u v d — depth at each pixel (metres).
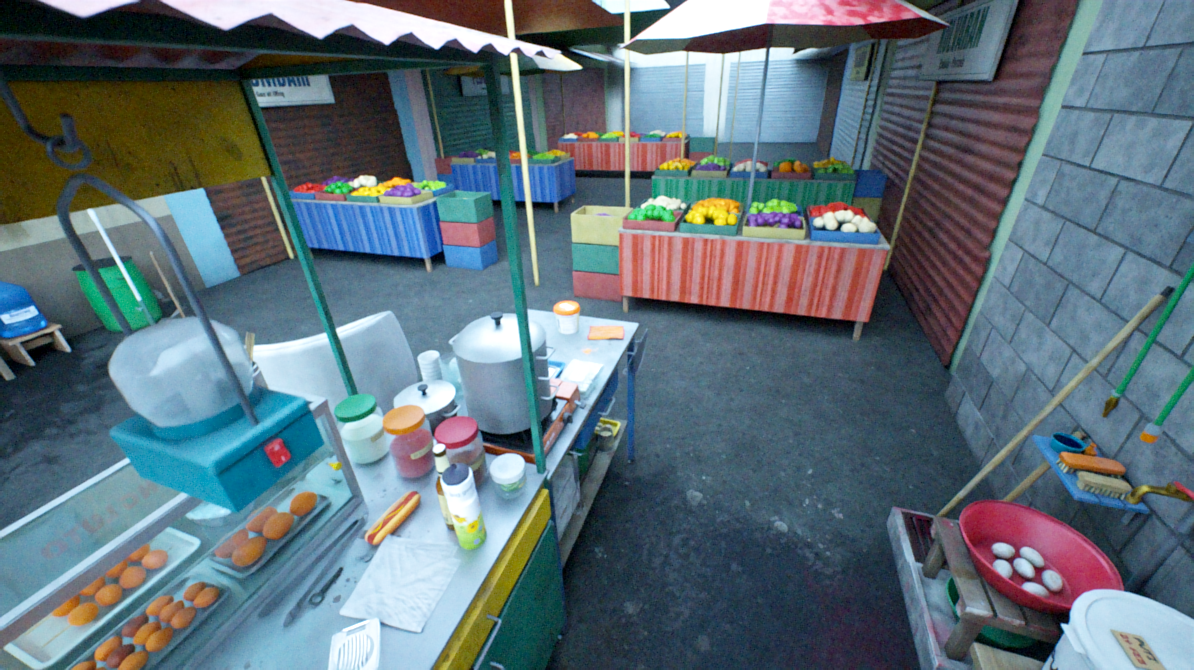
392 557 0.981
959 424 2.514
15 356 3.536
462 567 0.960
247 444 0.362
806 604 1.705
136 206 0.294
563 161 7.168
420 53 0.597
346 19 0.466
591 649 1.595
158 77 0.812
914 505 2.080
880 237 3.193
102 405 3.017
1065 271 1.825
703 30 2.667
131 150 0.797
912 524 1.929
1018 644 1.393
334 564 0.977
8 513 2.233
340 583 0.938
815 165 5.572
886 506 2.081
